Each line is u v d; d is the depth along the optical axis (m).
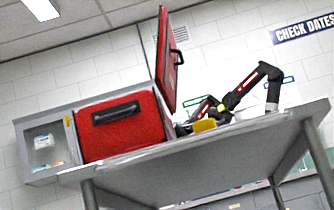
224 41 4.968
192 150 1.427
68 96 5.041
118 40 5.124
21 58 5.216
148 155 1.403
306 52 4.828
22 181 4.879
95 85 5.032
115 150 1.483
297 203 3.915
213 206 3.992
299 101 4.713
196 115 2.525
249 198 3.971
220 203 3.991
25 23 4.623
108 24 5.041
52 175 4.508
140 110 1.501
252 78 2.288
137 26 5.099
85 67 5.097
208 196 4.140
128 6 4.792
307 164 4.562
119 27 5.155
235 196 3.989
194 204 3.976
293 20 4.926
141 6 4.862
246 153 1.741
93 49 5.135
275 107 2.221
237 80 4.848
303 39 4.864
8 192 4.870
